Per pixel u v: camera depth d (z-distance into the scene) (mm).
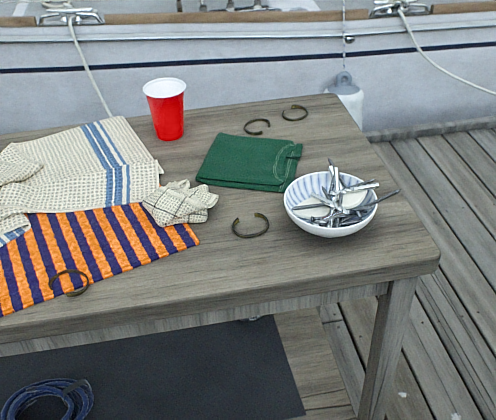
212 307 903
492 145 2744
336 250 955
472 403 1647
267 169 1128
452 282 2038
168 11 2794
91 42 2715
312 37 2716
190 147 1226
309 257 944
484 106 3167
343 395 1424
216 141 1209
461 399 1660
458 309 1936
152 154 1209
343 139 1230
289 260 941
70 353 1554
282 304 992
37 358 1542
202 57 2782
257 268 928
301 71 2852
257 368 1498
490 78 3030
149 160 1182
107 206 1063
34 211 1046
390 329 1080
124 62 2788
